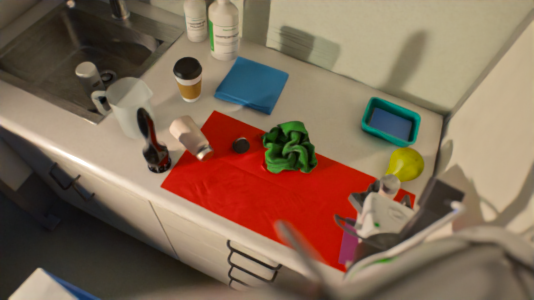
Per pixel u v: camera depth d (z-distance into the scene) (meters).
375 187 0.623
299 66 0.962
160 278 1.441
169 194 0.720
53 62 1.049
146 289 1.411
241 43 0.991
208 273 1.335
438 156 0.848
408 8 0.737
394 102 0.923
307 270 0.150
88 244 1.485
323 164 0.795
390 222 0.519
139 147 0.774
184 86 0.793
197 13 0.895
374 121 0.860
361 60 0.895
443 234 0.631
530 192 0.424
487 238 0.272
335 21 0.838
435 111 0.919
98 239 1.501
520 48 0.622
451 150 0.775
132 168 0.744
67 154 0.751
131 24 0.990
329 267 0.669
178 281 1.442
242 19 0.953
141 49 1.032
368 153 0.825
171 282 1.437
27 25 0.956
